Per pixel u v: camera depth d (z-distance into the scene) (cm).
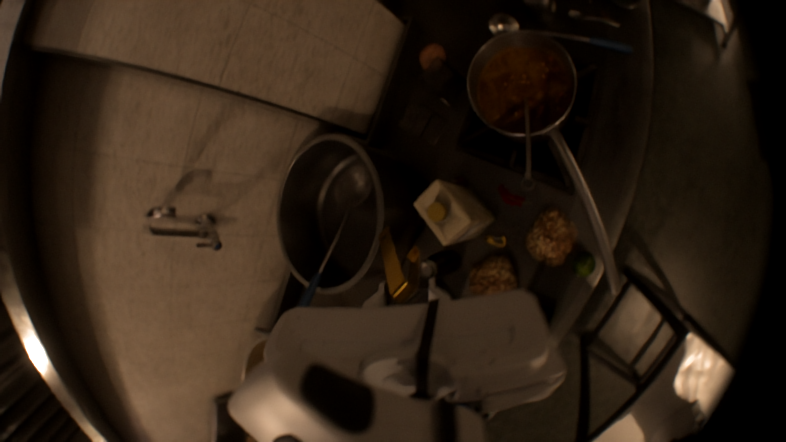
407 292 20.4
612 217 34.3
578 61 39.8
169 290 67.5
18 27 13.3
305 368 8.1
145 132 51.3
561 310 38.8
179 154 59.0
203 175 65.2
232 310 86.7
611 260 23.1
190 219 66.4
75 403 29.6
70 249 43.3
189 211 65.5
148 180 55.3
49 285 38.7
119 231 52.9
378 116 74.3
